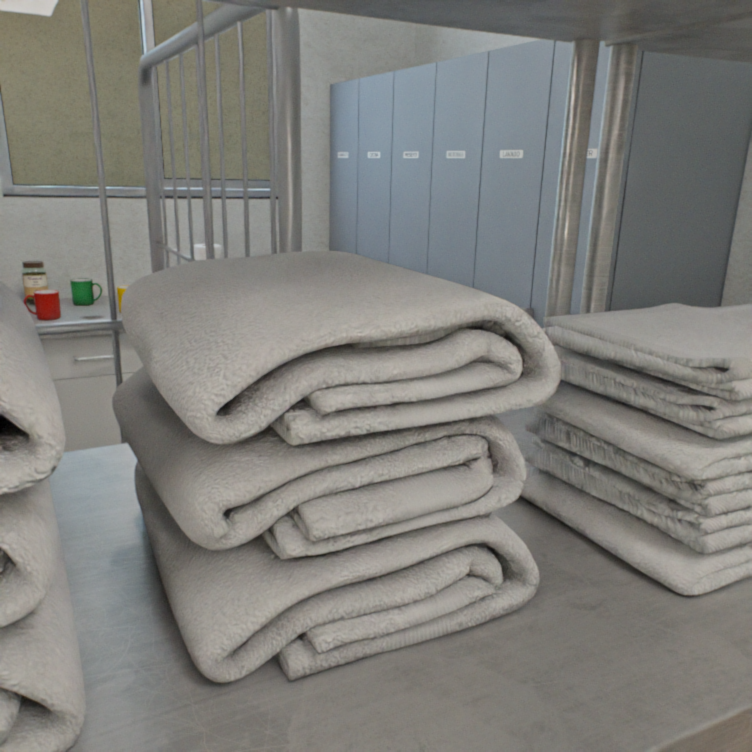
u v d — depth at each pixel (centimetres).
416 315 29.6
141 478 44.4
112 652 33.1
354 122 302.8
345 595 32.5
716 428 36.6
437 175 251.0
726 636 35.4
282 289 33.9
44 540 26.6
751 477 38.8
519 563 36.3
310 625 31.5
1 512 25.5
